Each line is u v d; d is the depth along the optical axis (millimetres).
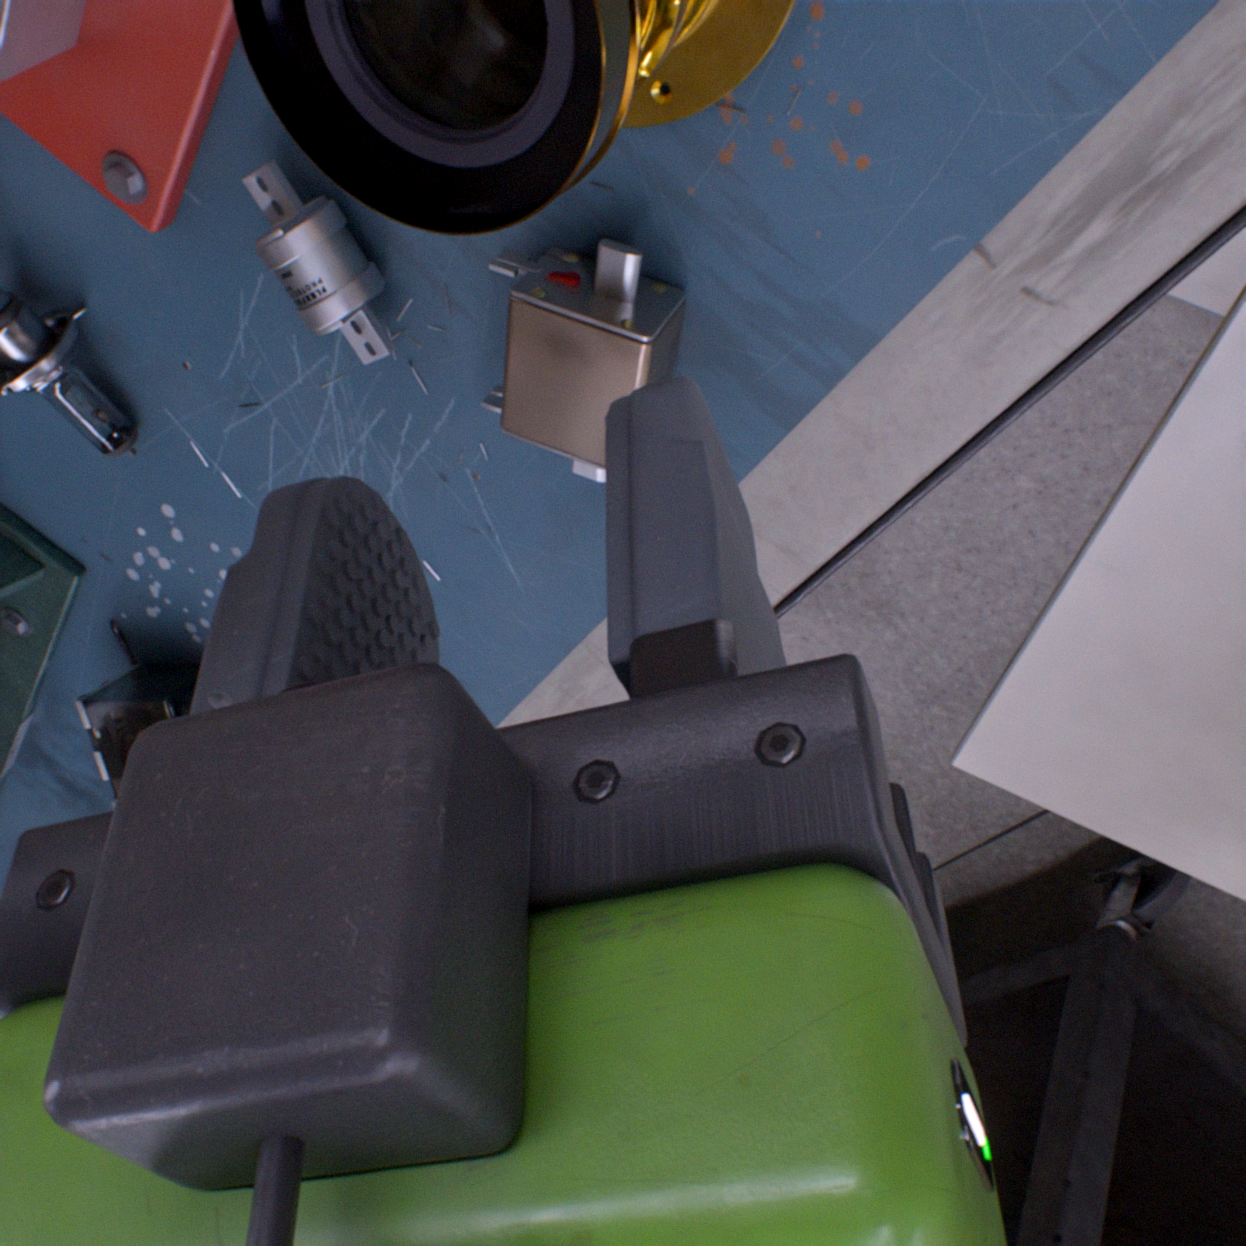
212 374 489
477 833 109
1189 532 567
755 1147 99
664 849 117
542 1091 107
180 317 477
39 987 134
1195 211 317
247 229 438
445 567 503
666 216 372
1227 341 509
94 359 510
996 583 1521
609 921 115
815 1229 95
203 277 460
